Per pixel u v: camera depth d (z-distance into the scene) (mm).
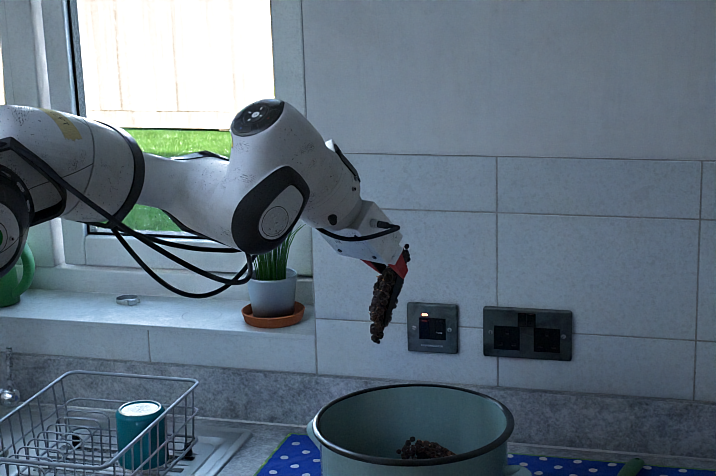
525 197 2034
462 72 2020
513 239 2057
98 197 1312
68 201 1297
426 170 2068
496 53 1998
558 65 1976
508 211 2048
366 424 1868
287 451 2130
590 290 2043
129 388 2311
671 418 2046
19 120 1255
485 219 2062
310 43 2077
